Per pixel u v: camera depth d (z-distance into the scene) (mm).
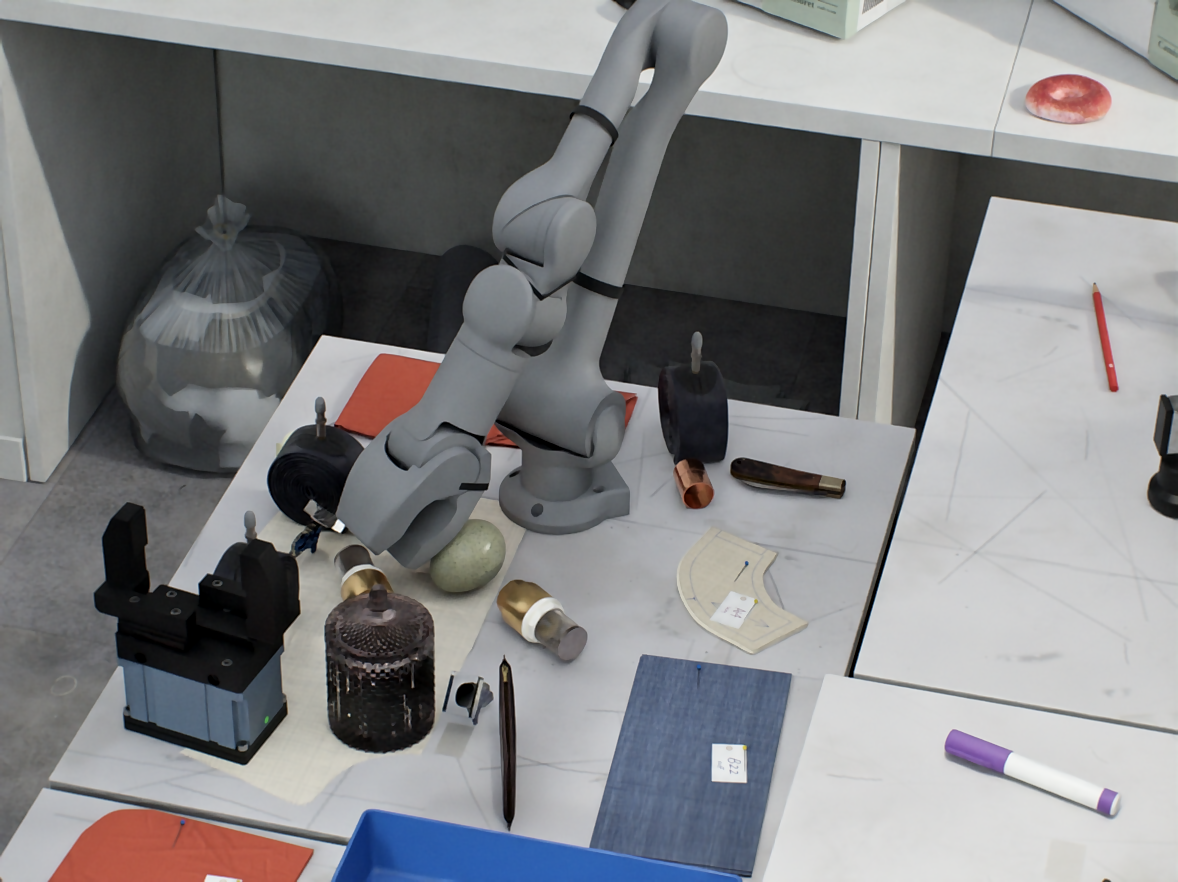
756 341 4281
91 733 2416
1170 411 2208
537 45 3438
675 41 2544
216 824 2329
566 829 2333
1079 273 2547
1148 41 3404
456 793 2365
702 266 4349
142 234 4160
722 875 2209
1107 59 3439
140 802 2357
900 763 2014
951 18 3518
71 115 3834
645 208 2598
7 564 3807
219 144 4442
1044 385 2402
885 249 3419
